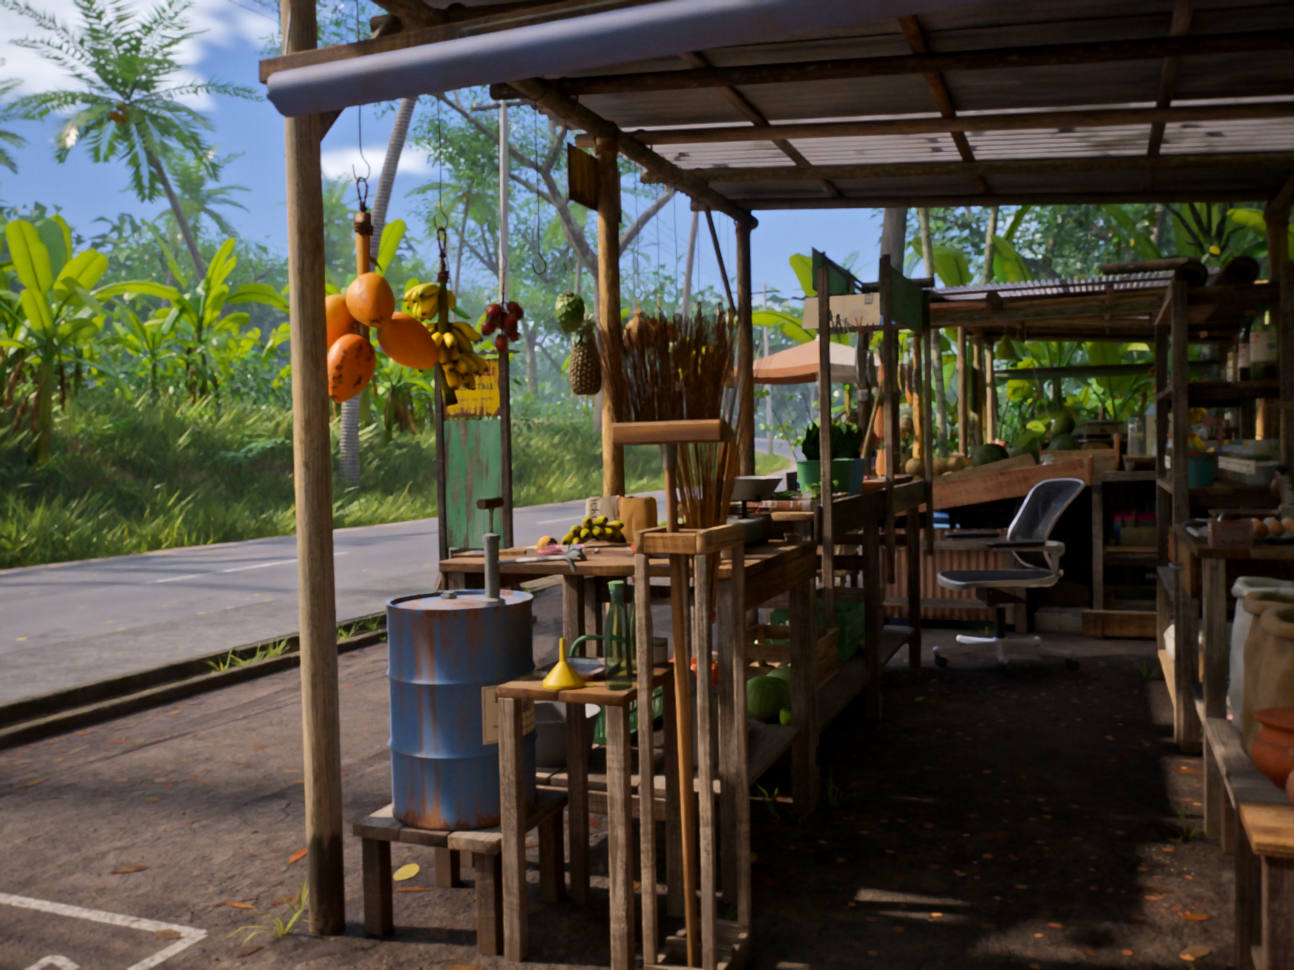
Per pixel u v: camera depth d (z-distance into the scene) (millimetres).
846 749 4069
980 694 4904
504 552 3111
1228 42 3044
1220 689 3084
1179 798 3435
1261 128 4088
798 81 3854
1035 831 3174
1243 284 3941
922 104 4009
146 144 32973
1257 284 3925
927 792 3549
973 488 6503
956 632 6510
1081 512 7387
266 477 17398
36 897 2854
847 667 4561
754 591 2753
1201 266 4110
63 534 11981
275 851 3144
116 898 2836
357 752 4177
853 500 3864
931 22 3230
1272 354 3953
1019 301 7792
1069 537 7421
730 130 4310
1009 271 15174
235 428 18442
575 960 2435
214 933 2615
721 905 2710
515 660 2576
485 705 2523
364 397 21148
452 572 2979
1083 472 6276
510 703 2417
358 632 6764
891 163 4959
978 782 3641
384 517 17737
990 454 7187
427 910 2719
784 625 4546
